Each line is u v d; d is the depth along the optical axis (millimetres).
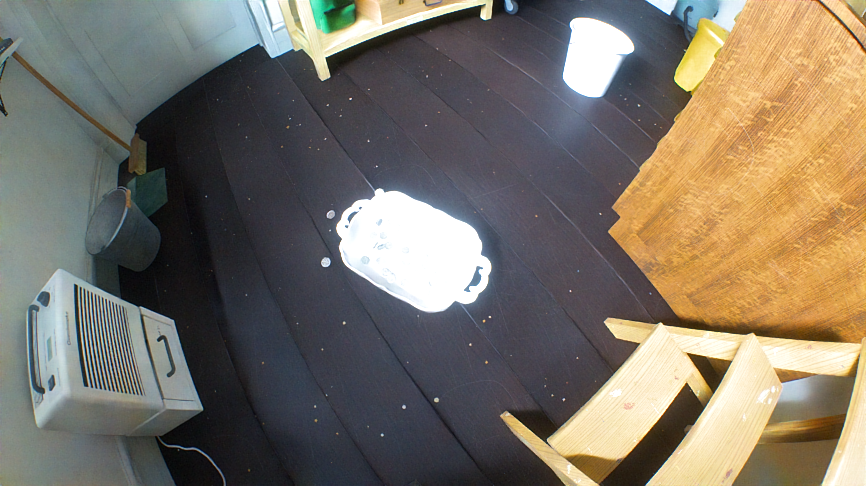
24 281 381
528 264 860
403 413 703
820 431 191
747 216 444
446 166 1012
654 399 497
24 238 417
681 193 588
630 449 459
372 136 1082
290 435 674
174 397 588
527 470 627
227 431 666
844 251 230
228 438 658
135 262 817
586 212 927
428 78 1221
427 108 1137
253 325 801
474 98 1158
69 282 397
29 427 217
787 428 277
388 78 1231
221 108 1231
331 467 641
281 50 1381
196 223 956
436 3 1241
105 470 378
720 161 456
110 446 448
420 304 798
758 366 315
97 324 443
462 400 714
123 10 777
